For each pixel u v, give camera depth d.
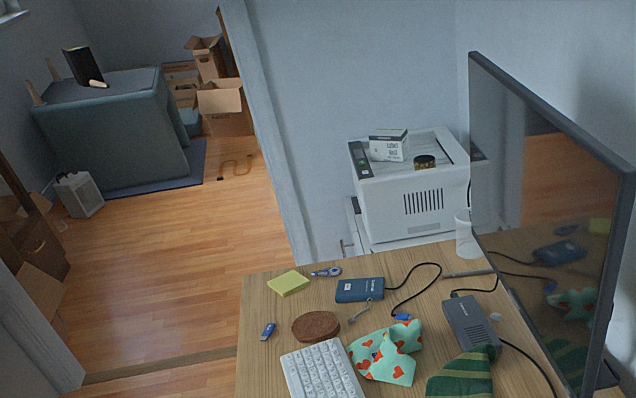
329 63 1.583
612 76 0.831
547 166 0.631
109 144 3.405
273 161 1.723
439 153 1.568
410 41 1.594
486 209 0.926
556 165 0.606
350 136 1.738
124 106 3.301
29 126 3.464
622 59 0.795
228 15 1.440
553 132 0.595
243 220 3.184
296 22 1.495
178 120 3.991
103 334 2.411
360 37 1.556
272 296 1.213
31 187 3.336
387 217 1.468
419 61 1.637
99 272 2.827
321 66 1.583
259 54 1.525
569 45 0.943
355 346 1.045
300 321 1.109
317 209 1.880
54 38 4.085
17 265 2.221
